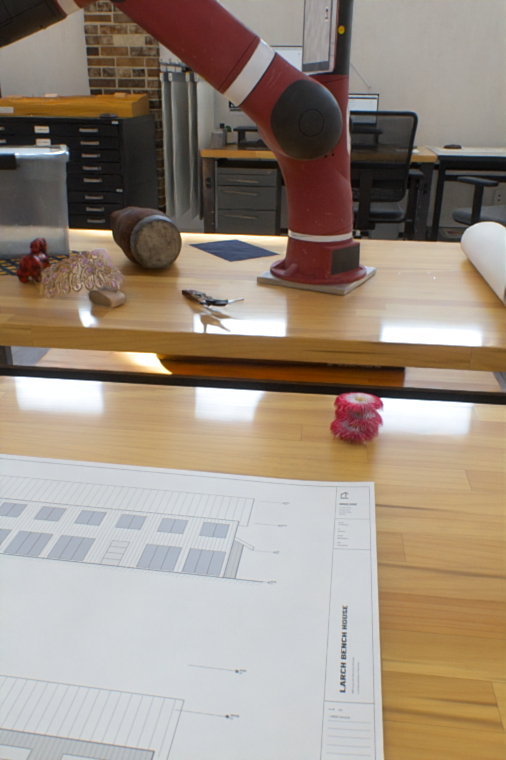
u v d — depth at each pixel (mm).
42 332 1178
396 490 705
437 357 1114
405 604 550
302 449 782
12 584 563
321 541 618
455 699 466
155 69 4770
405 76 4695
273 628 520
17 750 423
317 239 1374
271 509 666
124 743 429
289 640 508
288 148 1156
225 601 547
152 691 465
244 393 922
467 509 675
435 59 4632
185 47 1056
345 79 1290
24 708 452
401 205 5046
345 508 664
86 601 546
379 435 816
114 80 4830
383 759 413
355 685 466
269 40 4702
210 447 784
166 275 1481
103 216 4350
